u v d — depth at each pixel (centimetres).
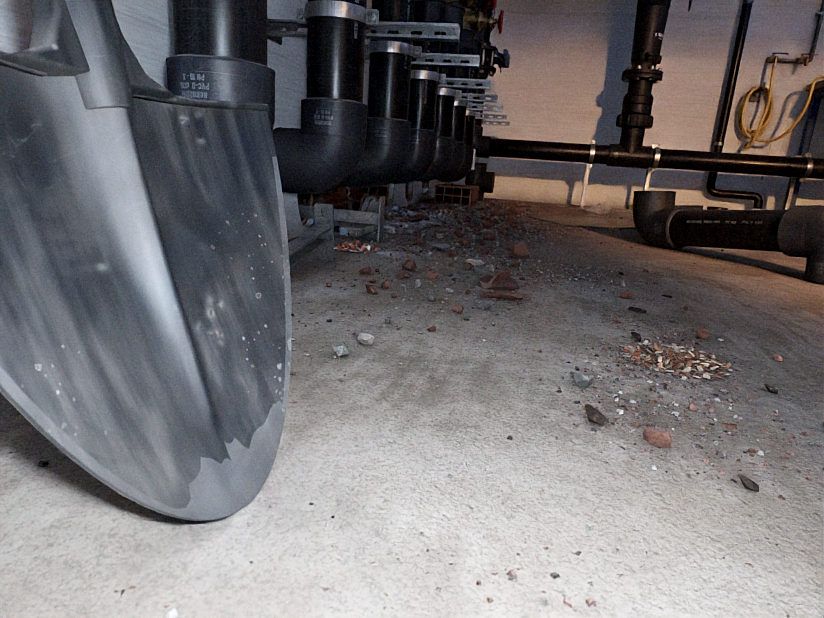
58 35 28.1
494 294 92.6
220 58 62.7
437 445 43.6
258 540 31.6
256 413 38.5
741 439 48.3
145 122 36.0
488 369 60.7
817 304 107.2
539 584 29.8
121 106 30.8
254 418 38.1
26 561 28.8
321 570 29.7
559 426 48.4
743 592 30.2
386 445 43.1
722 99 339.8
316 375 55.7
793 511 38.1
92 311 28.2
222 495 32.8
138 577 28.3
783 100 333.4
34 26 28.4
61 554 29.5
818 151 336.3
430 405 50.7
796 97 331.7
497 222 214.8
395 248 138.4
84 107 30.1
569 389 56.7
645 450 45.2
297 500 35.5
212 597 27.4
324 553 31.0
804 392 60.5
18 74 27.5
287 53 128.2
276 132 107.6
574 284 109.8
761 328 86.2
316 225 114.2
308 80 103.7
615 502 37.7
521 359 64.6
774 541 34.8
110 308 29.6
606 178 364.6
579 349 69.8
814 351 76.0
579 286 108.2
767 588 30.7
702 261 153.5
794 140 337.5
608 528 34.9
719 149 339.5
